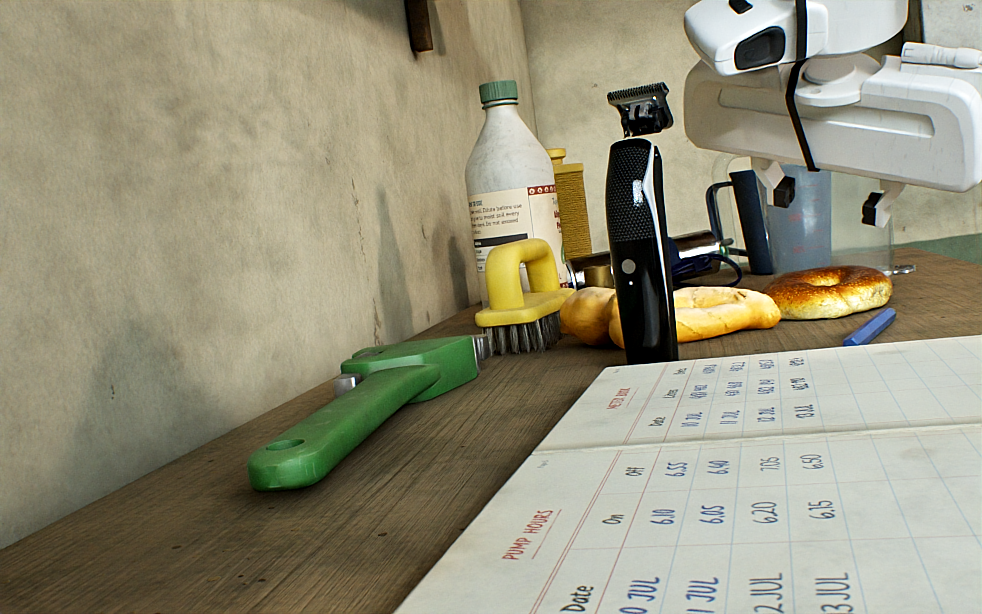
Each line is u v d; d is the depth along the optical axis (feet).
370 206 3.102
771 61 1.951
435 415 1.819
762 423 1.275
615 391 1.622
